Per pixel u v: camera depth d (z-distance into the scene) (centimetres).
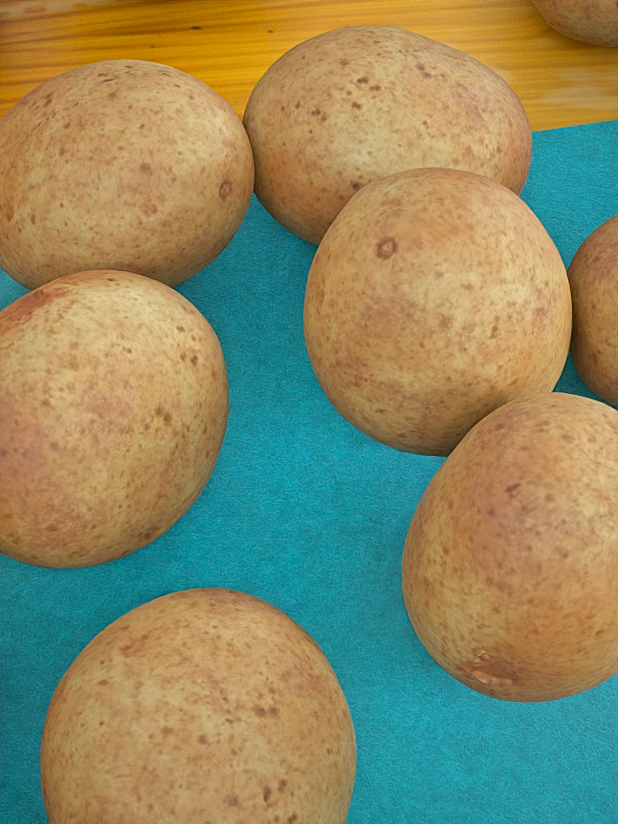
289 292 44.8
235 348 43.7
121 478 35.7
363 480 41.6
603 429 33.2
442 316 35.5
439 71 41.4
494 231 35.8
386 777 37.3
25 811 36.5
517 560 32.0
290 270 45.2
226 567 40.2
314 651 34.2
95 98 39.4
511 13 51.4
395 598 39.8
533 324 36.5
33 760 37.2
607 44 48.6
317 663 33.9
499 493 32.3
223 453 41.9
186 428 36.8
